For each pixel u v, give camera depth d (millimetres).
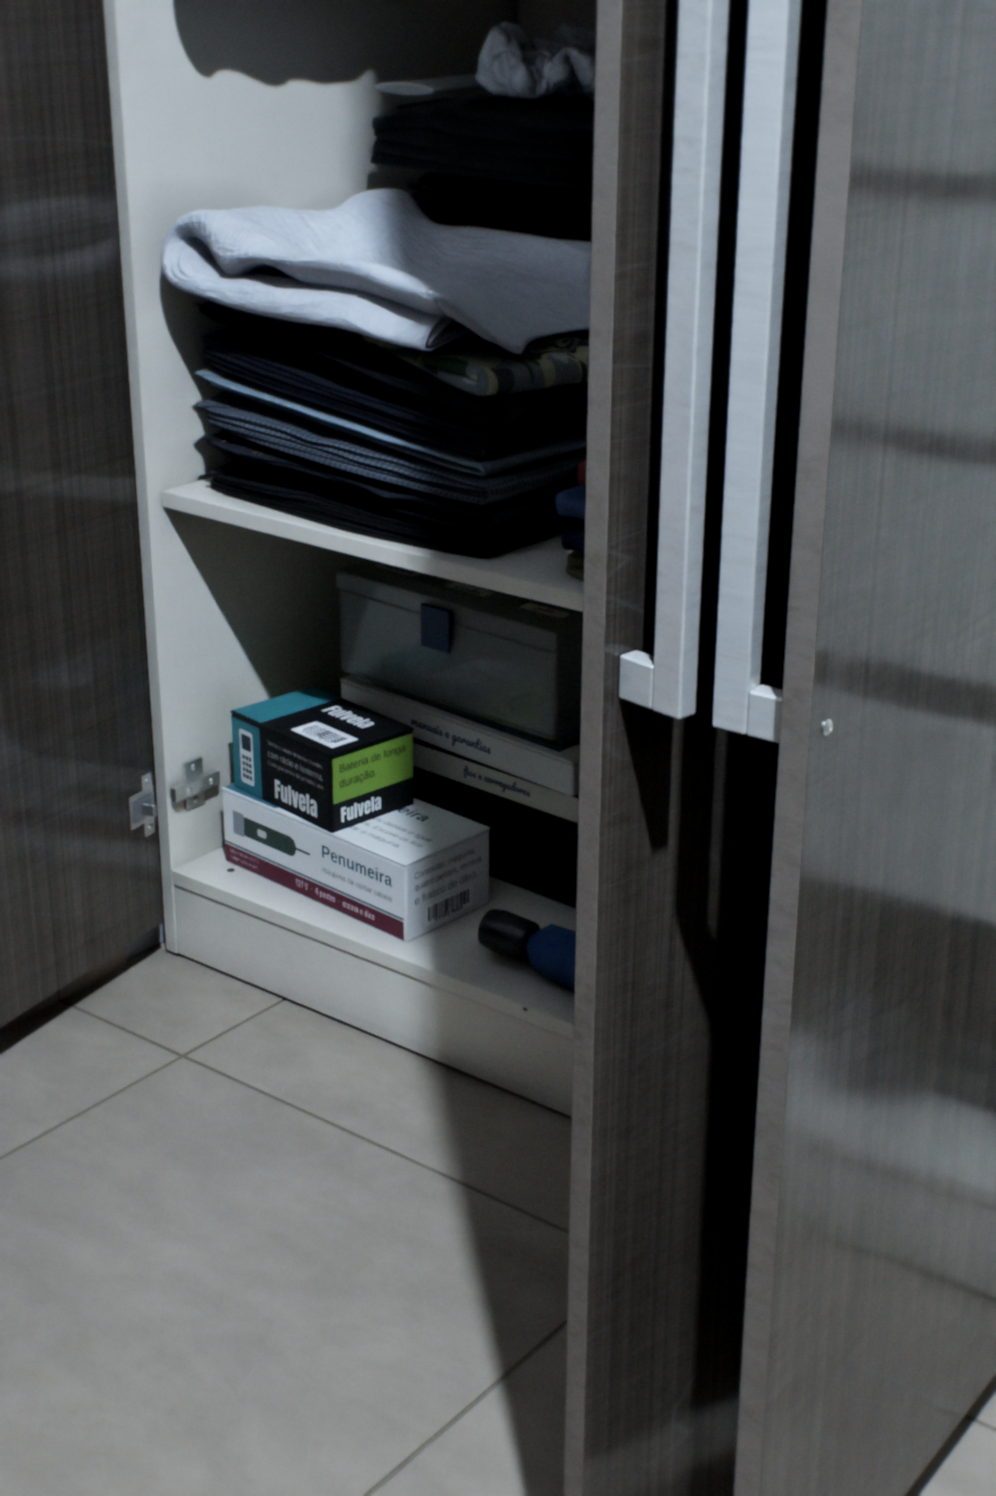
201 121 1759
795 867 917
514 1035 1735
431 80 1858
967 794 1068
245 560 1933
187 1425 1376
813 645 875
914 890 1037
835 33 786
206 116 1763
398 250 1811
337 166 1905
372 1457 1348
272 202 1849
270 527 1751
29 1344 1453
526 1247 1560
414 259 1812
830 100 796
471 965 1779
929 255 877
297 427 1727
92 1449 1355
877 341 855
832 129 799
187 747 1931
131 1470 1337
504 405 1601
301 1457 1348
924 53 829
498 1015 1739
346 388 1679
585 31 1825
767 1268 1000
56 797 1781
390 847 1819
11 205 1596
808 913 934
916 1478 1267
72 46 1623
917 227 861
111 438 1755
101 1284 1516
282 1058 1815
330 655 2065
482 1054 1766
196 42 1734
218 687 1945
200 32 1735
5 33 1557
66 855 1808
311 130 1867
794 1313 1034
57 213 1643
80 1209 1603
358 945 1820
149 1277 1524
